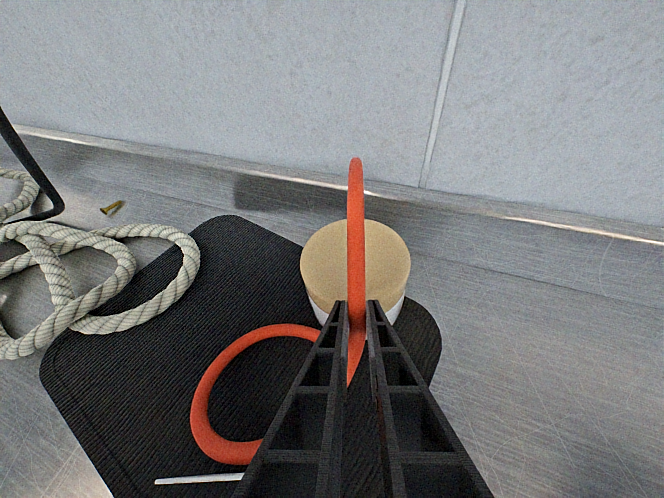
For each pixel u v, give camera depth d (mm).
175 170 221
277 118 176
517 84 118
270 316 163
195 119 203
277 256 195
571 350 141
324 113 162
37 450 128
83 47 189
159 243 217
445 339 149
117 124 242
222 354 140
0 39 213
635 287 146
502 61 114
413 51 123
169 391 139
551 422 121
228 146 213
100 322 157
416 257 189
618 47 99
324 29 129
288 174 183
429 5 109
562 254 147
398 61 128
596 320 150
